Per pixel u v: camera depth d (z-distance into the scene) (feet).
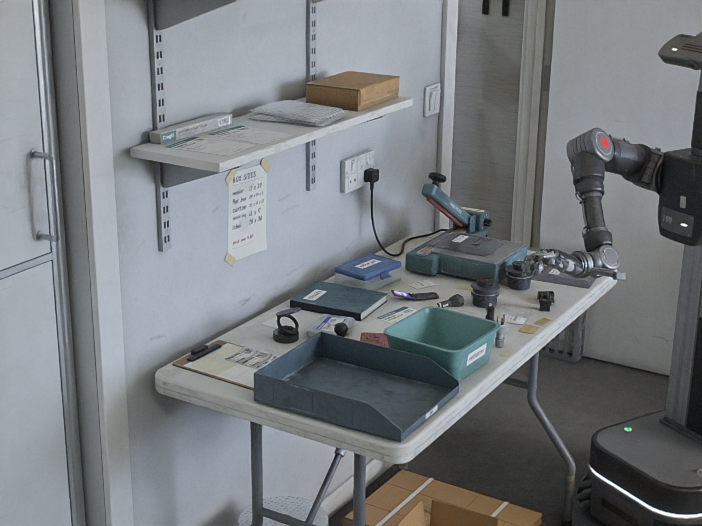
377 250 10.748
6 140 6.932
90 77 7.072
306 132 7.994
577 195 9.234
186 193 8.173
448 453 12.015
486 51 14.357
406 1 10.368
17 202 7.097
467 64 14.539
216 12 8.094
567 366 14.106
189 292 8.410
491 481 11.487
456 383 7.729
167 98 7.813
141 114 7.618
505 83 14.342
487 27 14.262
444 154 11.453
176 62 7.825
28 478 7.618
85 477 8.045
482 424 12.638
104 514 8.048
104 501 8.013
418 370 7.855
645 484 10.009
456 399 7.679
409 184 11.058
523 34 13.764
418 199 11.277
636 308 13.801
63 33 7.010
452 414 7.576
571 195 13.838
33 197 7.203
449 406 7.580
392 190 10.787
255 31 8.523
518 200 14.377
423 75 10.901
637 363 13.990
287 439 9.974
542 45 13.619
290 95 9.064
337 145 9.802
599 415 12.876
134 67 7.479
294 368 7.956
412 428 7.192
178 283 8.281
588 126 13.490
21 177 7.088
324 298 9.207
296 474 10.215
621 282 13.810
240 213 8.762
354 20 9.673
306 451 10.293
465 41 14.467
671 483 9.896
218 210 8.531
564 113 13.600
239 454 9.369
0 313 7.142
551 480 11.519
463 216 10.348
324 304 9.085
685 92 12.798
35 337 7.438
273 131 8.003
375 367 8.030
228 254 8.727
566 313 9.180
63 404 7.771
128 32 7.372
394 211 10.896
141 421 8.204
